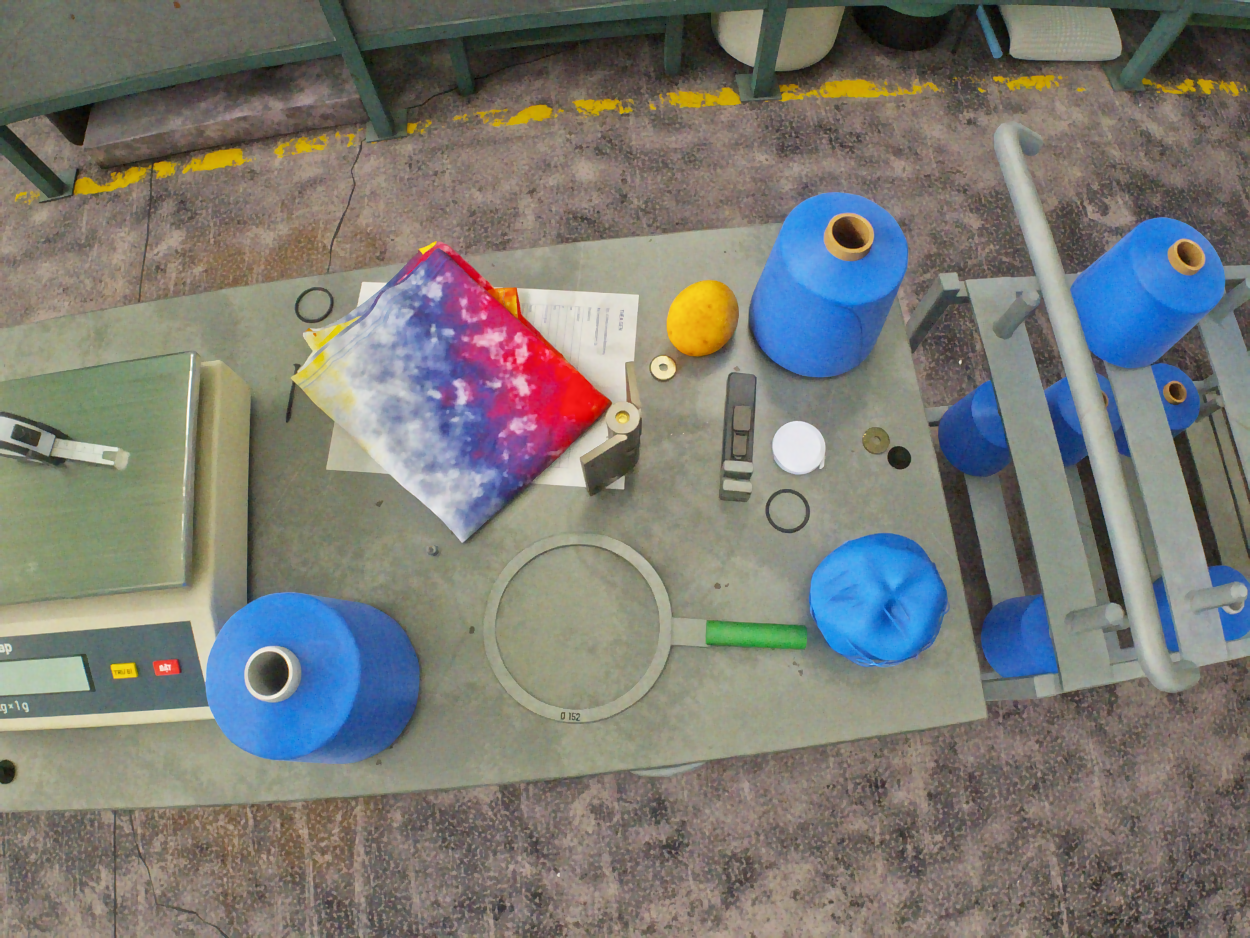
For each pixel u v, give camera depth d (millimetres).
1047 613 890
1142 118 1880
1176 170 1835
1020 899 1391
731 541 773
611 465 734
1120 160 1840
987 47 1937
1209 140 1865
